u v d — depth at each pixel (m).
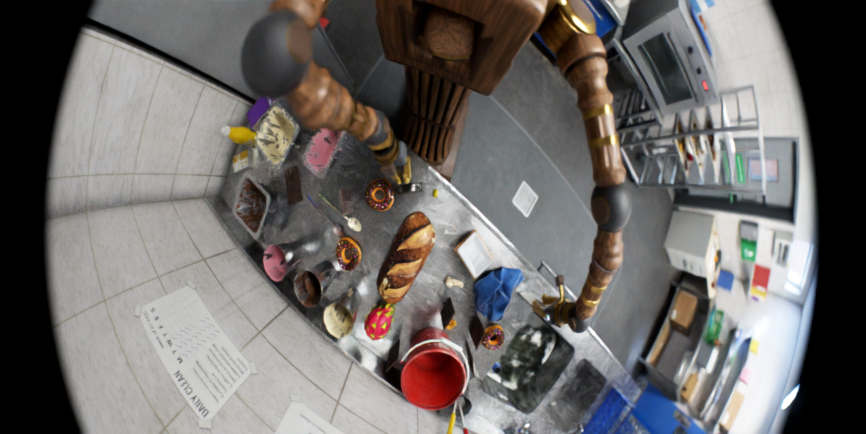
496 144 1.669
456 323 0.850
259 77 0.164
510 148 1.679
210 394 0.257
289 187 0.750
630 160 1.767
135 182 0.243
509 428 0.941
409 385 0.725
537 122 1.669
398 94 1.581
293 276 0.788
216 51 0.393
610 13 0.767
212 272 0.478
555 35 0.316
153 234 0.305
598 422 1.036
